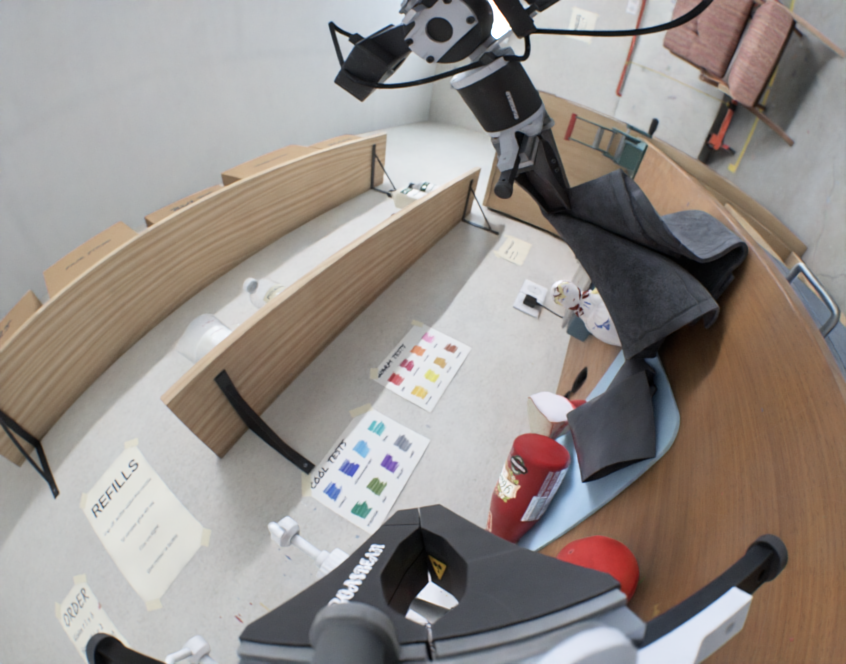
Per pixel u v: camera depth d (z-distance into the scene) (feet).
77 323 1.528
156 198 3.476
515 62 0.546
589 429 0.939
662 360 0.915
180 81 2.735
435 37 0.510
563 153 3.411
